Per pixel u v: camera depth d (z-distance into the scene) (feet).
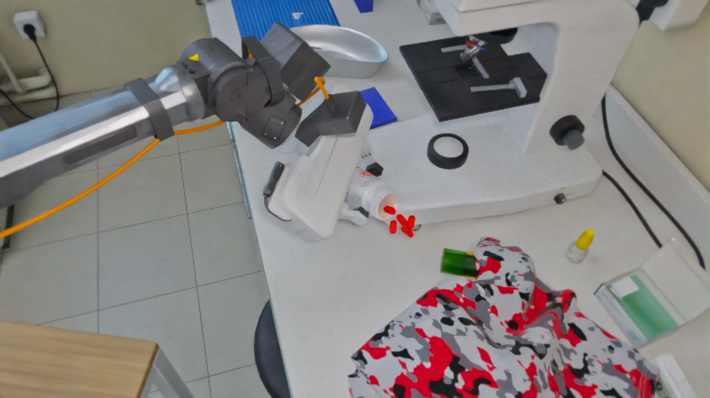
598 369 2.064
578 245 2.283
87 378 2.288
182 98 1.578
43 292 5.452
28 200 6.173
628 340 2.148
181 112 1.599
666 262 2.141
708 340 2.157
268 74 1.742
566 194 2.500
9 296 5.415
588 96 2.333
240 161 2.701
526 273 2.183
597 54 2.135
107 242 5.843
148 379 2.362
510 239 2.440
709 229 2.370
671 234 2.478
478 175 2.459
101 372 2.306
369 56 3.158
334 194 1.999
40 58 6.403
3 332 2.407
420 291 2.263
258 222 2.465
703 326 2.194
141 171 6.485
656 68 2.540
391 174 2.450
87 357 2.345
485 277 2.169
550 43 2.086
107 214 6.076
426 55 2.195
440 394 1.891
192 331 5.230
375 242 2.412
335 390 1.998
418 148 2.556
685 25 2.285
